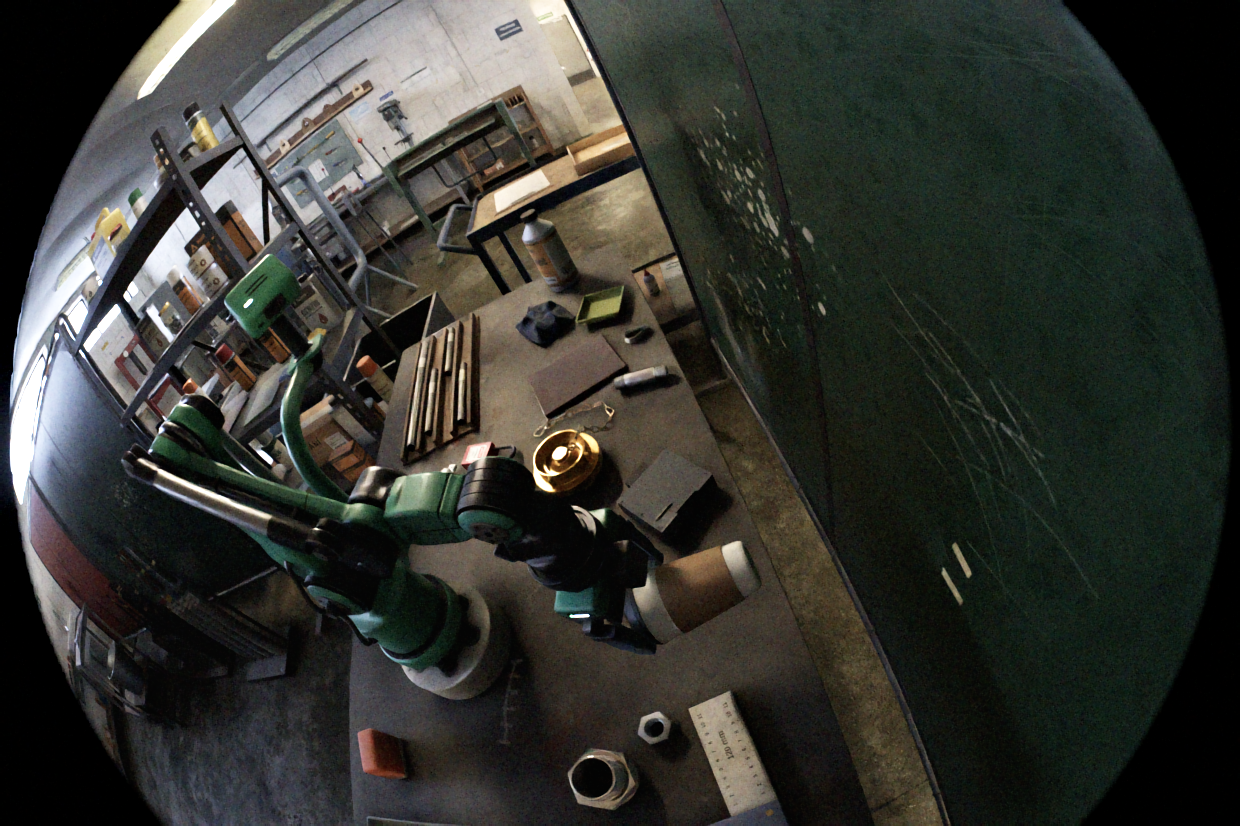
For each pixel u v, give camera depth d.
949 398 0.322
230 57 2.353
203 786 1.265
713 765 0.370
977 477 0.315
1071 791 0.149
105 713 1.722
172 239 4.668
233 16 1.587
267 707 1.556
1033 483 0.237
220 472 0.280
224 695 1.683
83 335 0.755
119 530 1.429
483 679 0.498
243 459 0.378
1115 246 0.108
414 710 0.518
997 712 0.336
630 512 0.581
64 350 0.815
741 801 0.337
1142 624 0.119
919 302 0.312
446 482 0.288
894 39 0.175
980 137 0.164
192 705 1.702
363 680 0.573
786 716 0.384
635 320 0.876
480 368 0.974
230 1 1.135
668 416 0.692
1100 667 0.161
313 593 0.387
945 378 0.318
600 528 0.321
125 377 3.928
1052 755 0.208
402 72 4.460
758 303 0.812
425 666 0.465
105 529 1.397
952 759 0.498
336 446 1.526
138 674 1.451
